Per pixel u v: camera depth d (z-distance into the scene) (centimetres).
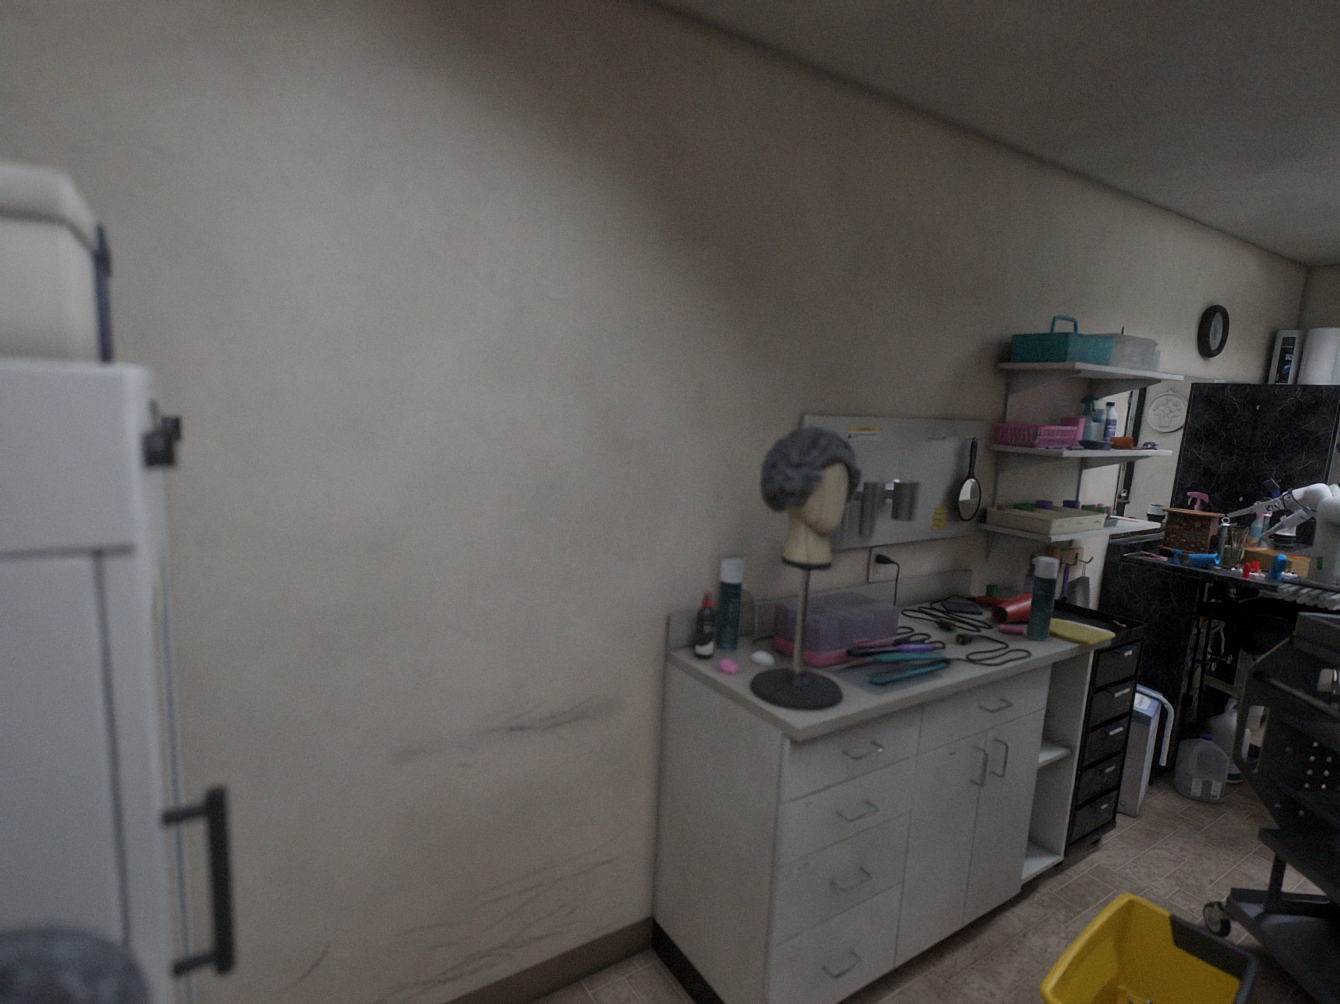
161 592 108.5
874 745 163.6
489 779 163.9
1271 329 372.3
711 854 172.4
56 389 61.7
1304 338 364.6
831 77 186.6
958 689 174.5
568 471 162.7
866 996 186.5
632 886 192.4
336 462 135.6
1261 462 372.0
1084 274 267.0
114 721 68.0
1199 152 228.2
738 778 162.2
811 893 159.4
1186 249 307.8
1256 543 328.6
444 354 143.5
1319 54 164.3
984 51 170.5
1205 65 172.0
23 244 63.5
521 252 148.8
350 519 138.6
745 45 170.7
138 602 67.6
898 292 213.2
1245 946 210.9
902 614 226.6
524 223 148.2
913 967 196.9
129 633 67.6
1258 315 360.4
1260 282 355.4
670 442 176.7
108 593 66.2
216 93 117.0
